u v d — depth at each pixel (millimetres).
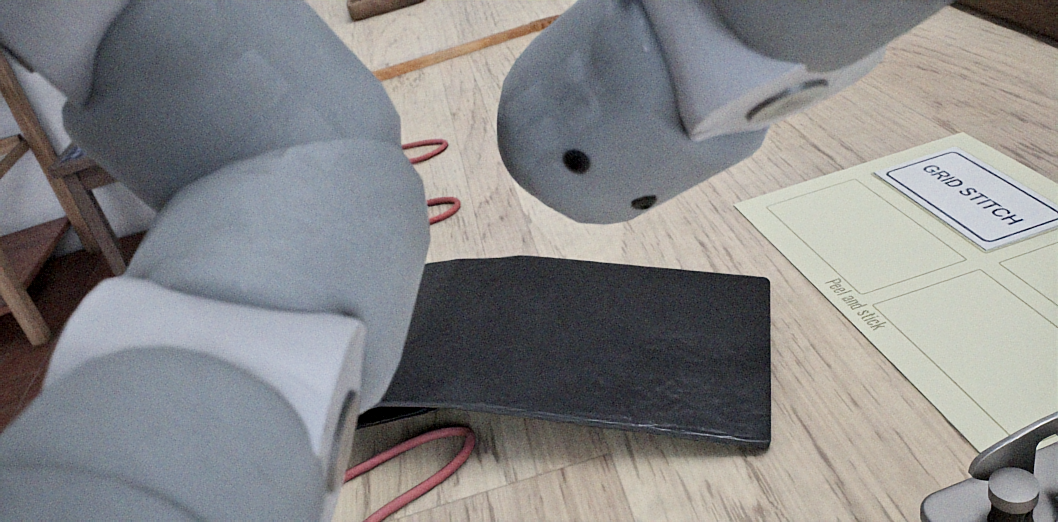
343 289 58
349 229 61
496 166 415
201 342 50
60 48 55
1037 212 275
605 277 277
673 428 219
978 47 403
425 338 256
